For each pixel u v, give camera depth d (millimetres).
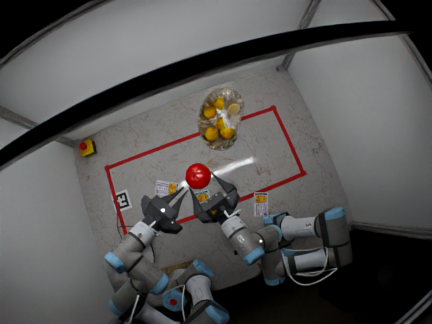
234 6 575
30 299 388
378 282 1364
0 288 307
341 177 922
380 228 670
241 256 523
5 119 534
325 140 965
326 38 300
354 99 667
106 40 521
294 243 883
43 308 416
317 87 869
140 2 449
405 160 511
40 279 470
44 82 538
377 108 571
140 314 423
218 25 641
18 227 476
